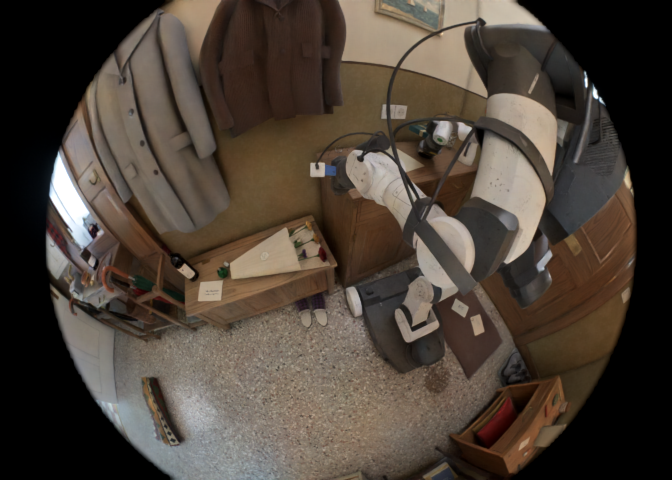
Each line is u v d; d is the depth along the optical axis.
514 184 0.107
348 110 0.728
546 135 0.068
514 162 0.102
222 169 0.678
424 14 0.322
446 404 0.744
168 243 0.757
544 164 0.080
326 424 0.717
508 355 0.872
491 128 0.108
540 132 0.071
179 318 1.040
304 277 0.885
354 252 0.954
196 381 0.758
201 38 0.204
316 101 0.524
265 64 0.353
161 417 0.347
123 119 0.168
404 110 0.813
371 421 0.730
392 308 1.064
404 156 0.843
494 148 0.118
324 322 1.149
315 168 0.441
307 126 0.719
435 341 0.761
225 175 0.707
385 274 1.397
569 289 0.470
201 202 0.583
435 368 0.933
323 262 0.922
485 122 0.115
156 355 0.769
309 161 0.869
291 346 1.048
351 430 0.690
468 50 0.092
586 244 0.337
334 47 0.376
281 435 0.630
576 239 0.414
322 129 0.760
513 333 0.958
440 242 0.171
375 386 0.891
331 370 0.961
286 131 0.695
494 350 0.926
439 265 0.178
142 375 0.577
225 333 1.045
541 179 0.087
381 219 0.832
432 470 0.304
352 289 1.130
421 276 0.665
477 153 0.989
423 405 0.770
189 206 0.555
